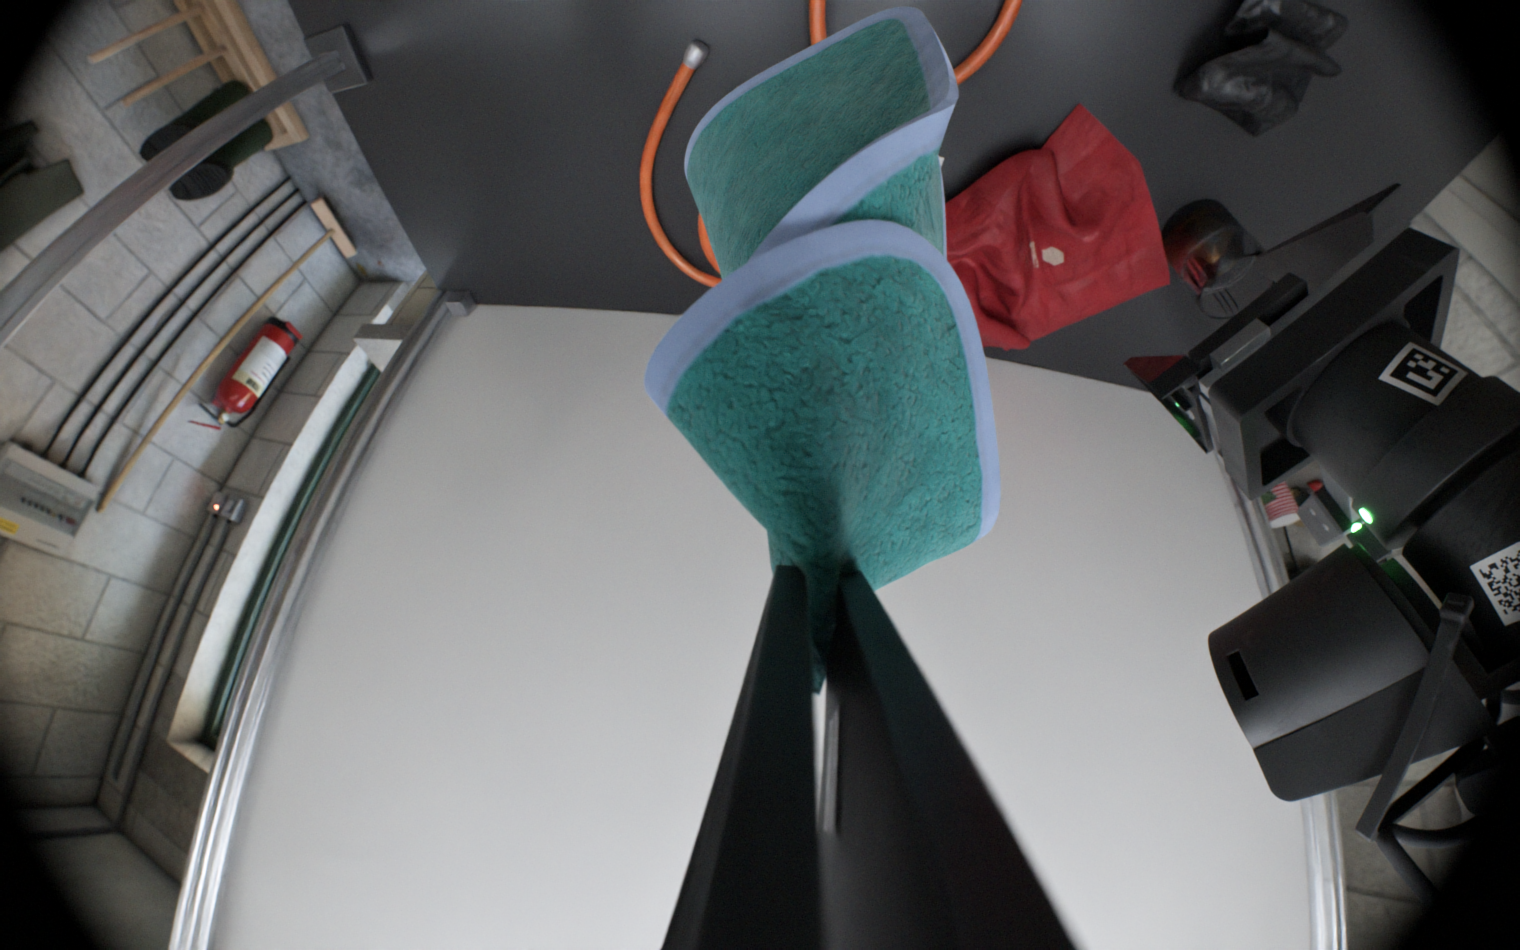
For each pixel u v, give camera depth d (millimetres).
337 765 288
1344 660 66
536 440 473
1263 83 184
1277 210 280
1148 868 257
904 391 65
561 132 366
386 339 664
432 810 283
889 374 63
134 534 806
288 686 316
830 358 59
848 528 62
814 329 59
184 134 628
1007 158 335
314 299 1457
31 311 105
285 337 1236
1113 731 328
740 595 399
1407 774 325
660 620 384
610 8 268
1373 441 73
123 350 736
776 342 58
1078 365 538
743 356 58
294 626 343
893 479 67
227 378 1058
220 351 1076
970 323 72
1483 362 305
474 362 530
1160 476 475
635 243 481
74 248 123
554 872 270
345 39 255
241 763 261
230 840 225
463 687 341
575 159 392
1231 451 128
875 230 62
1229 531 435
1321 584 81
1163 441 505
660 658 368
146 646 814
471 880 258
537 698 343
